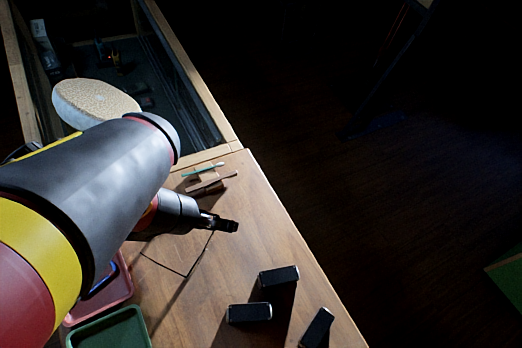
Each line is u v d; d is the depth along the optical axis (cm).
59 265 15.8
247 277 76.6
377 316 167.3
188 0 301.5
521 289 167.7
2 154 185.5
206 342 67.8
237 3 311.6
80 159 21.3
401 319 168.4
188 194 86.4
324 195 204.0
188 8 294.3
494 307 179.9
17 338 12.9
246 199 88.2
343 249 185.4
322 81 266.2
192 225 58.2
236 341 68.8
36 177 17.7
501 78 310.6
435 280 183.5
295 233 84.9
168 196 53.4
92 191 19.8
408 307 172.5
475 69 312.3
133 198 24.1
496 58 323.1
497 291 183.4
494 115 276.7
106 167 22.5
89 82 92.3
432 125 257.0
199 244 79.2
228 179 90.9
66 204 17.5
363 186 212.7
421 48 318.1
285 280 74.5
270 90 250.3
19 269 13.7
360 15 335.2
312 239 185.9
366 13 339.5
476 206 218.1
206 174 88.3
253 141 219.5
